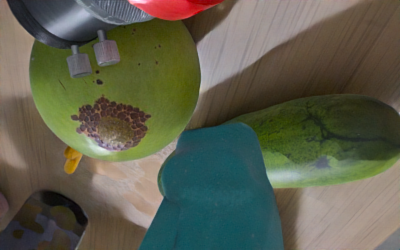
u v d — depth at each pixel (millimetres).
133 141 226
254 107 299
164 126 230
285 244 403
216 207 84
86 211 481
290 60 264
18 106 384
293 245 400
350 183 320
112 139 223
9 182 491
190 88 236
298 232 383
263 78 279
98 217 482
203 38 272
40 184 471
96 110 217
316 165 240
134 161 387
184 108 236
